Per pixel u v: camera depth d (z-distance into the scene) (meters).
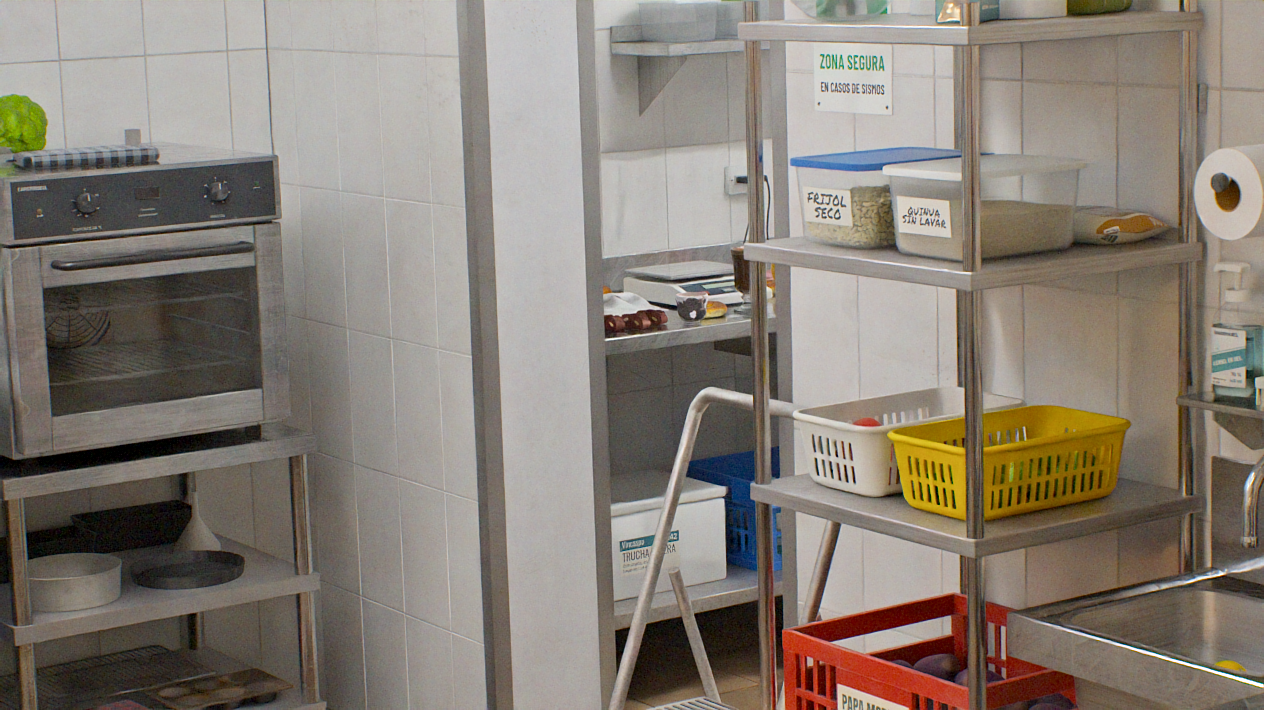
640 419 6.756
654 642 6.666
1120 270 3.616
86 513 5.885
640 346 5.927
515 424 5.472
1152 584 3.668
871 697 3.786
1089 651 3.417
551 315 5.491
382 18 5.584
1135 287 3.835
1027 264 3.527
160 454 5.349
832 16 3.735
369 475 5.879
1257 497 3.446
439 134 5.444
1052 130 3.940
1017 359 4.063
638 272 6.426
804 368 4.511
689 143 6.742
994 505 3.615
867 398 3.978
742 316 6.142
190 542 5.773
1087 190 3.893
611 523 6.109
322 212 5.917
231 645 6.171
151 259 5.210
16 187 5.097
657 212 6.711
